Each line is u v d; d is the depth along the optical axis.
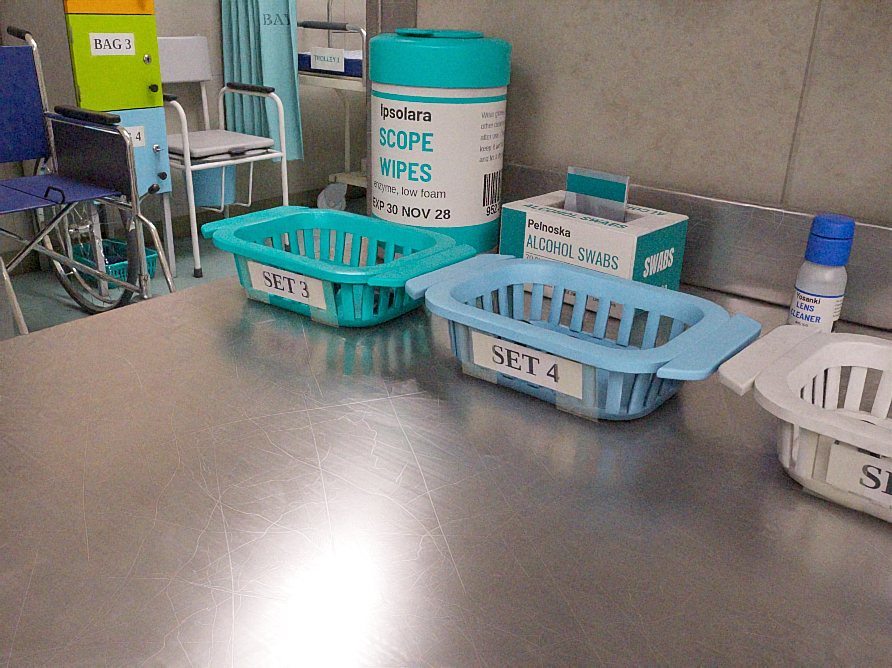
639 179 0.636
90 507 0.328
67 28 2.612
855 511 0.344
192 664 0.253
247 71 3.528
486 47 0.574
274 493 0.342
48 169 2.714
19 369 0.444
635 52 0.609
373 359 0.472
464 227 0.618
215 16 3.547
